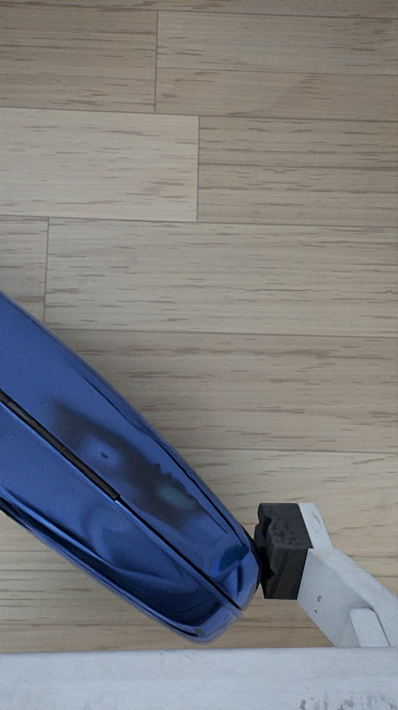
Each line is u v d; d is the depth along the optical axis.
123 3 0.213
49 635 0.185
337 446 0.196
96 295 0.199
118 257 0.201
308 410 0.197
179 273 0.201
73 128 0.207
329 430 0.196
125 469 0.125
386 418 0.197
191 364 0.197
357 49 0.214
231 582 0.125
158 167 0.206
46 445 0.124
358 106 0.211
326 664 0.101
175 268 0.202
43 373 0.129
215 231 0.204
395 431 0.197
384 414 0.197
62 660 0.098
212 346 0.198
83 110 0.208
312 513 0.145
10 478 0.123
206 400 0.196
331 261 0.204
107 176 0.205
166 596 0.121
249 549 0.129
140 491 0.125
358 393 0.198
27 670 0.096
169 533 0.123
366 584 0.126
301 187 0.207
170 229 0.203
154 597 0.121
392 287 0.203
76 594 0.187
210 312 0.200
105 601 0.187
